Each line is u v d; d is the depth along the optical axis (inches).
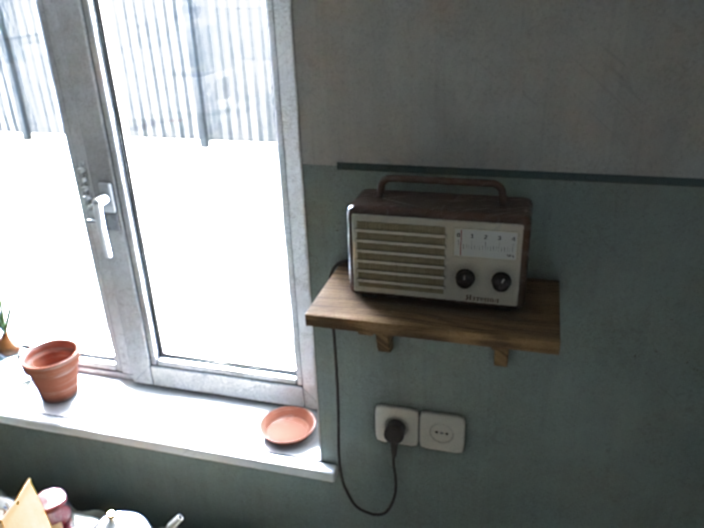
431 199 37.18
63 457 60.94
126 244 55.88
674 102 34.53
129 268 56.79
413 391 46.89
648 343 40.51
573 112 36.11
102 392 61.71
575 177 37.51
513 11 34.83
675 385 41.18
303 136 41.07
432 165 39.56
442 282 36.78
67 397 60.54
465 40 36.09
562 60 35.17
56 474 62.30
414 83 37.82
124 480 59.90
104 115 51.35
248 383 58.53
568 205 38.31
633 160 36.29
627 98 35.07
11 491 65.45
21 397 61.42
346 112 39.66
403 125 39.03
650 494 45.03
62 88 51.97
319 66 38.94
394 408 47.60
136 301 58.15
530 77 35.96
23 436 61.27
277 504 55.65
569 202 38.23
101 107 51.14
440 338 35.75
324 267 44.63
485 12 35.22
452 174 39.42
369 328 36.74
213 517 58.64
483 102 37.21
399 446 49.35
